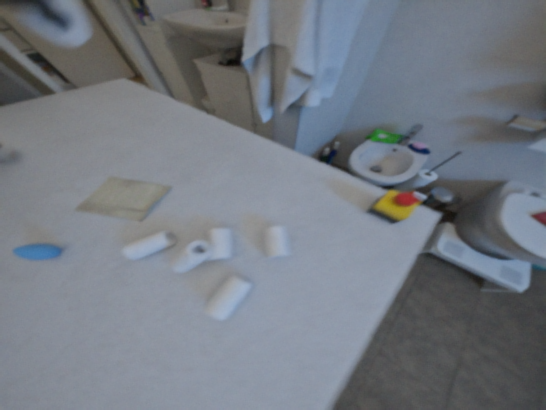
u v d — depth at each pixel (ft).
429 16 2.072
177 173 1.555
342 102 3.006
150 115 2.126
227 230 1.122
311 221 1.287
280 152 1.750
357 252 1.154
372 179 2.734
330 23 1.521
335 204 1.382
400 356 2.506
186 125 2.009
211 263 1.097
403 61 2.504
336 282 1.043
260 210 1.337
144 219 1.275
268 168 1.611
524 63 1.963
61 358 0.827
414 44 2.316
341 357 0.844
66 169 1.563
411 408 2.213
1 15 5.192
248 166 1.623
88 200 1.354
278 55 1.855
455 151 3.035
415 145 3.095
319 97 1.987
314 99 1.978
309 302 0.979
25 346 0.850
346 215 1.323
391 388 2.315
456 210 3.954
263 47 1.789
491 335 2.666
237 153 1.730
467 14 1.920
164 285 1.019
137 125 1.994
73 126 1.962
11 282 1.015
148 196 1.382
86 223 1.248
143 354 0.839
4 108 2.169
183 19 3.713
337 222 1.286
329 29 1.525
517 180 2.864
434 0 1.967
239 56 4.450
